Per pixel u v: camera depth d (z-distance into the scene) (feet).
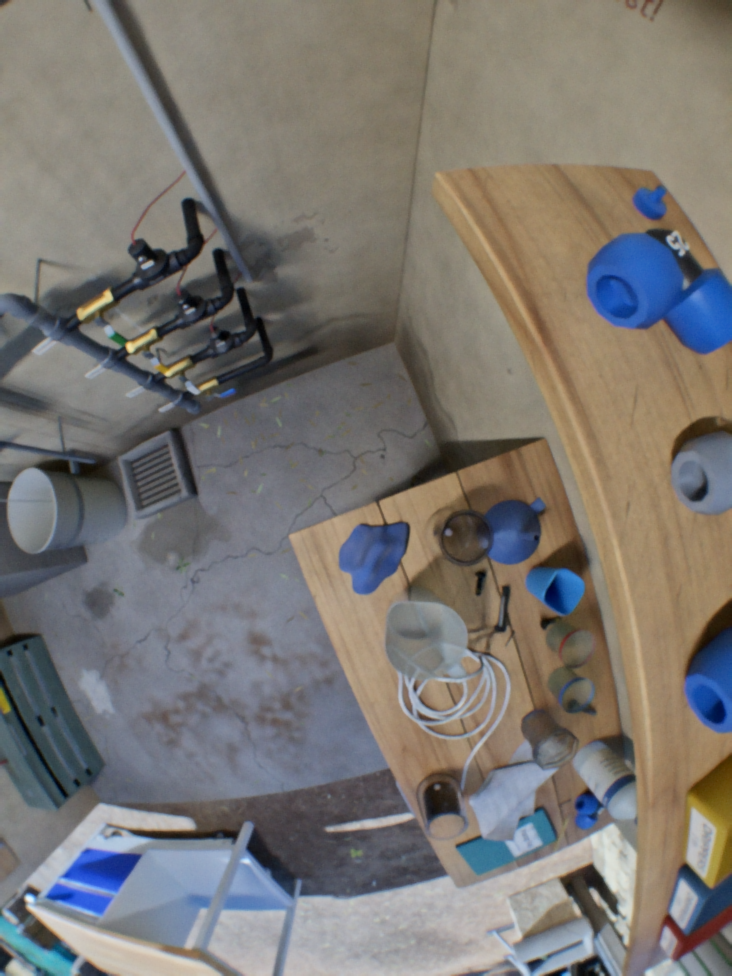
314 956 4.404
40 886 4.332
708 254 0.574
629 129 0.554
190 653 4.704
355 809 4.617
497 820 1.836
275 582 4.742
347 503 4.778
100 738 4.634
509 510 1.888
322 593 1.947
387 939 4.449
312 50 0.857
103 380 2.869
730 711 0.380
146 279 1.479
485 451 3.100
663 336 0.564
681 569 0.549
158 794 4.600
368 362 4.842
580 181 0.578
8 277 1.266
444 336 2.928
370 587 1.900
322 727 4.670
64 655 4.687
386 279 3.240
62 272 1.522
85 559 4.681
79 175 1.004
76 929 1.618
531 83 0.709
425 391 4.299
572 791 1.894
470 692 1.927
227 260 2.217
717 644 0.471
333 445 4.803
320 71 0.995
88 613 4.716
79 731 4.472
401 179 1.960
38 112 0.542
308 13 0.638
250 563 4.751
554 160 0.904
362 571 1.828
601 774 1.596
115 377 2.933
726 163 0.371
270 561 4.752
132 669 4.689
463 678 1.496
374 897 4.529
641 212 0.569
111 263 1.702
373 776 4.654
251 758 4.645
